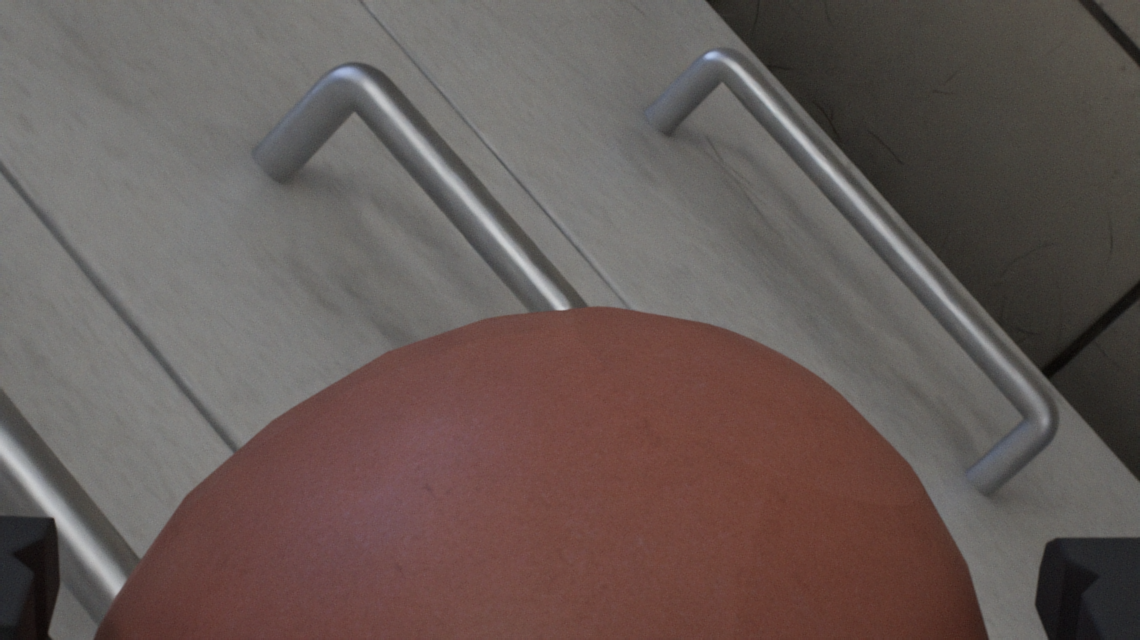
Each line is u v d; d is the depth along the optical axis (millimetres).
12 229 543
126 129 612
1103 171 1111
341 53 739
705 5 1048
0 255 533
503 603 155
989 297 1133
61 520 417
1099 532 931
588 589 155
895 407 867
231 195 627
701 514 159
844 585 161
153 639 166
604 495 159
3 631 157
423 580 157
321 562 160
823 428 168
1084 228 1116
